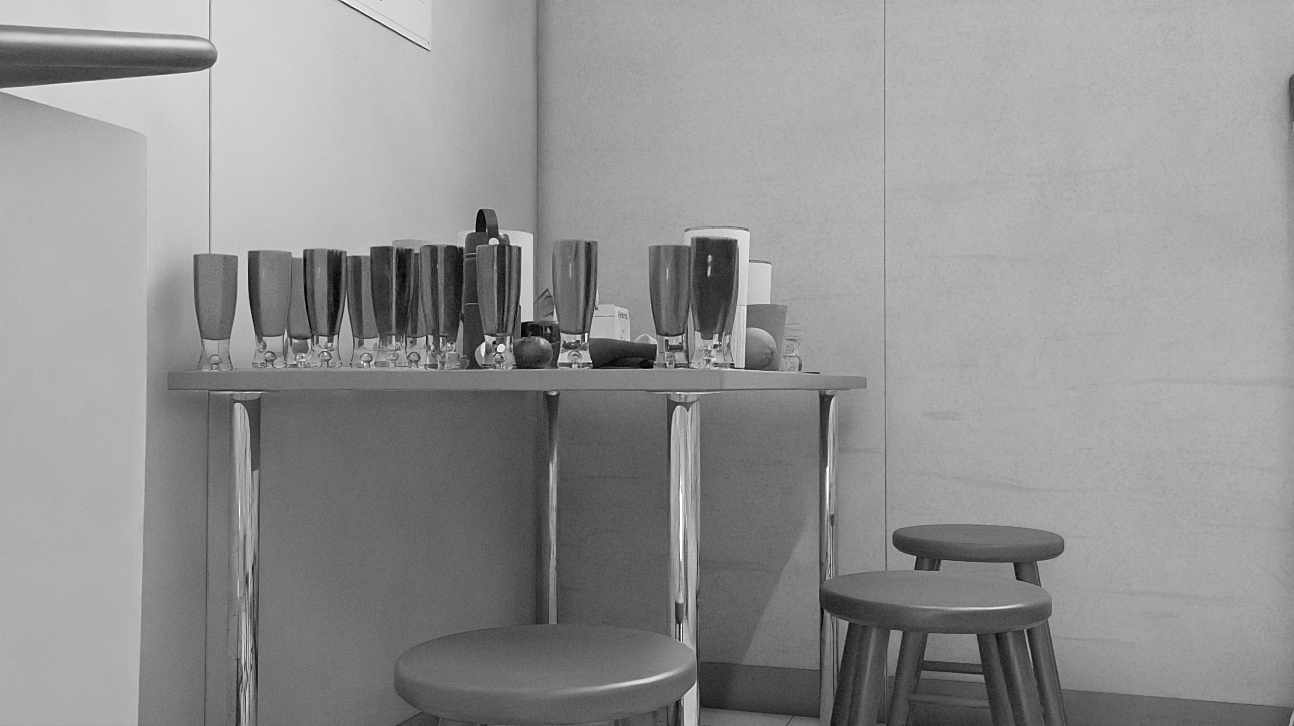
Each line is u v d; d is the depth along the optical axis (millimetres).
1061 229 2406
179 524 1592
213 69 1664
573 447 2715
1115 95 2380
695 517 1384
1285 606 2275
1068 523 2393
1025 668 1422
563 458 2722
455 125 2360
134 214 856
